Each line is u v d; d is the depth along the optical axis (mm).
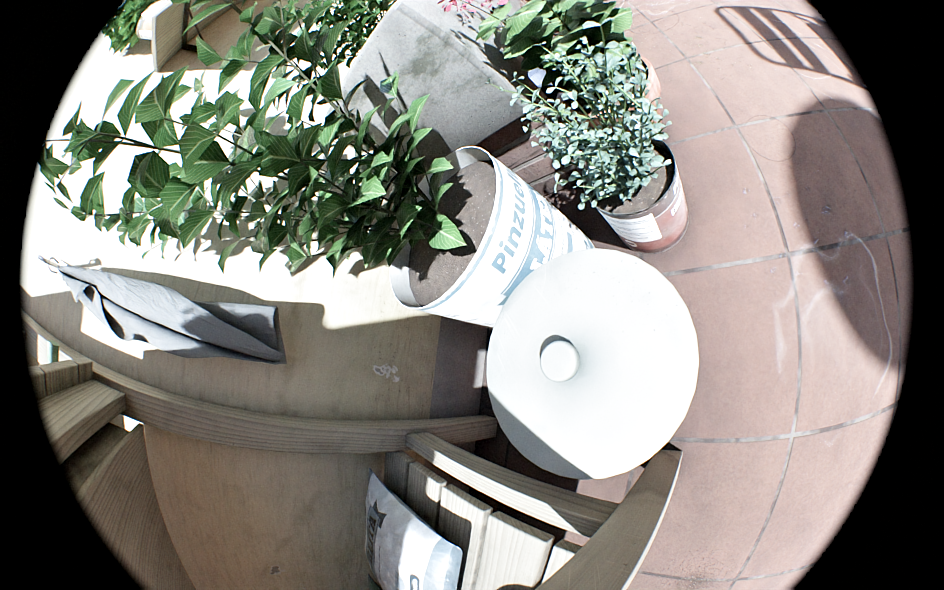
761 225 270
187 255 282
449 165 322
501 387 310
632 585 217
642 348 202
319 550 316
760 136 257
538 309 301
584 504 212
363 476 433
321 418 391
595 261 263
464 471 321
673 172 306
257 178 374
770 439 180
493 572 205
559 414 244
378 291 528
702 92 360
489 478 290
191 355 233
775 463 152
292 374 390
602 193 306
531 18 223
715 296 330
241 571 176
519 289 336
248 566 195
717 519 186
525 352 298
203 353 247
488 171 412
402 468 395
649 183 336
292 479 340
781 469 137
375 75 330
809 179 174
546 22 241
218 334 264
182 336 230
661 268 420
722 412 268
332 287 464
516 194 347
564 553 166
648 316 206
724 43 274
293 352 398
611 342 226
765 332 244
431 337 600
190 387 258
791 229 218
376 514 304
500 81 344
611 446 194
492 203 384
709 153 358
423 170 364
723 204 334
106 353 139
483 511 256
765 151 253
